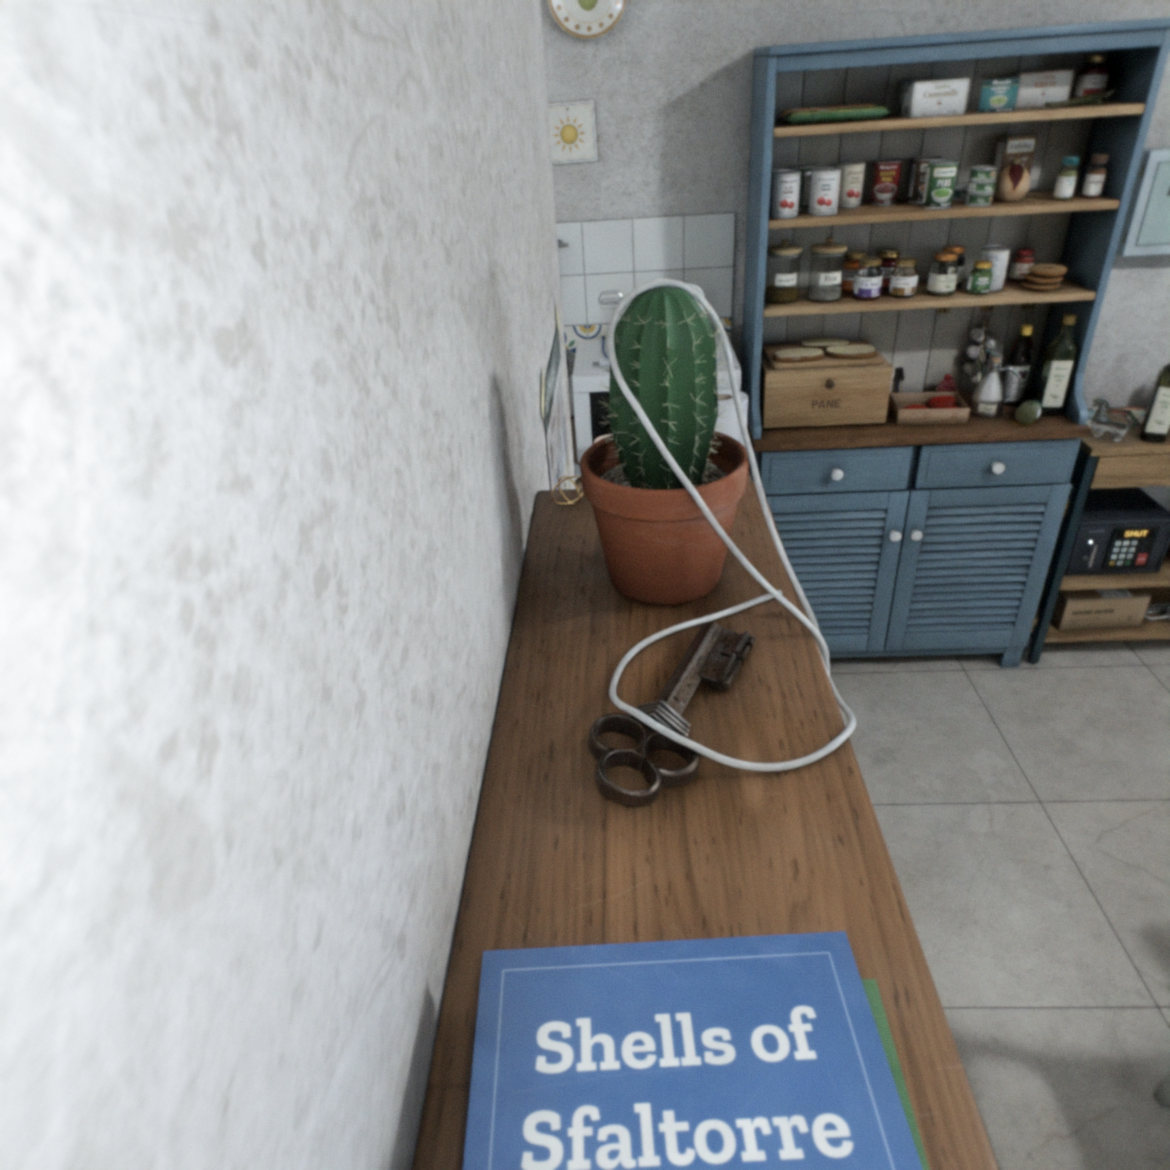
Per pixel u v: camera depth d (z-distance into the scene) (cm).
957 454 240.8
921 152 229.7
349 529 19.8
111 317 10.9
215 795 13.2
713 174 236.3
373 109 22.9
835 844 31.2
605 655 42.0
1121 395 266.5
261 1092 14.4
